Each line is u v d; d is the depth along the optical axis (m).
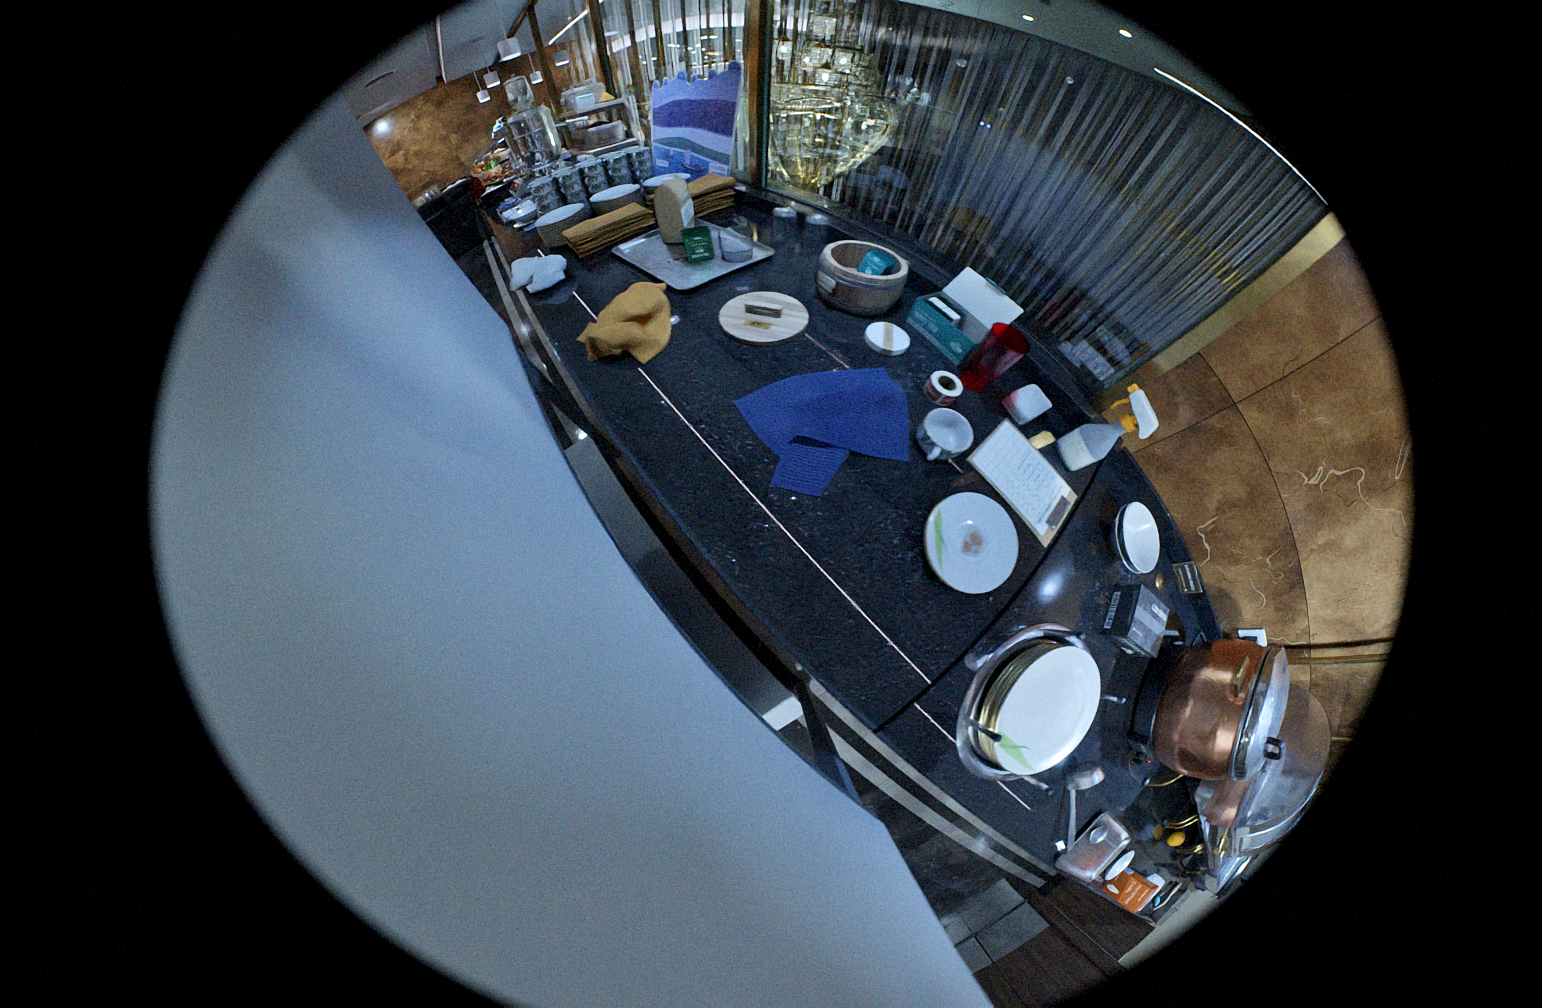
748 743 0.297
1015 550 0.443
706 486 0.480
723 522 0.464
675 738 0.205
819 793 0.297
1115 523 0.442
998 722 0.335
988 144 1.336
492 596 0.153
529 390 0.523
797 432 0.511
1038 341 0.556
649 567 1.053
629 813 0.103
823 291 0.596
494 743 0.080
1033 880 0.630
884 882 0.158
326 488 0.064
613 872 0.061
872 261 0.559
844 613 0.431
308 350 0.055
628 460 0.493
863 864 0.180
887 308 0.604
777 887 0.102
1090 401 0.511
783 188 0.754
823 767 0.521
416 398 0.165
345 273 0.079
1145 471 0.484
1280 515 0.187
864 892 0.130
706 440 0.503
